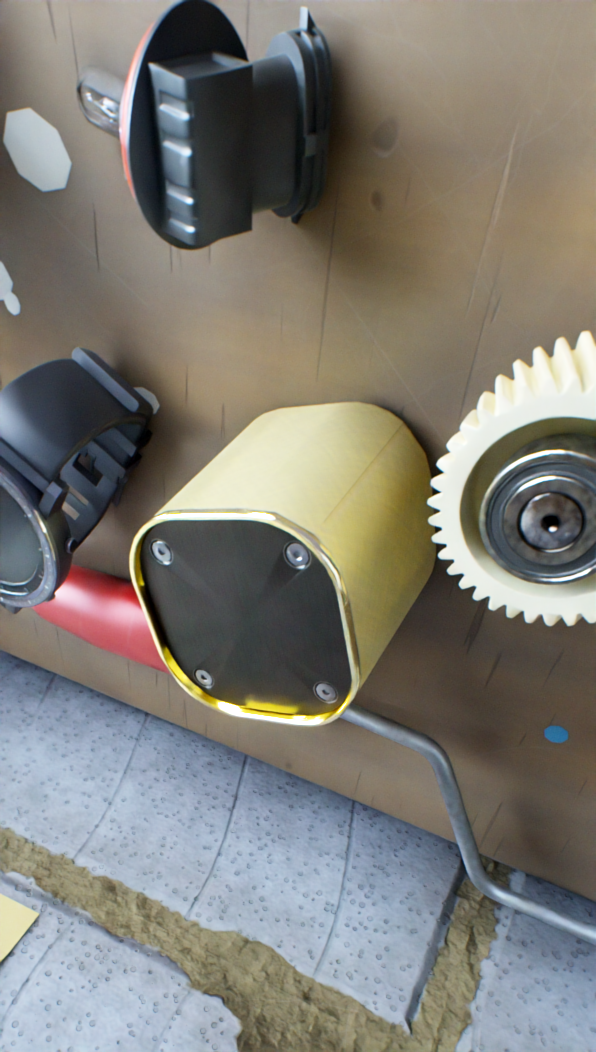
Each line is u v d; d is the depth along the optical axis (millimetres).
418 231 177
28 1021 267
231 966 281
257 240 193
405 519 198
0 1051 260
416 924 294
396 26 161
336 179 178
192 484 194
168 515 182
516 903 282
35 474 199
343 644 186
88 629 283
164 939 287
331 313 196
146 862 308
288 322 202
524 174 163
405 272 183
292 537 173
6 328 246
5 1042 262
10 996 272
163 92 155
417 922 295
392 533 192
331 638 187
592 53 152
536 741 254
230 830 319
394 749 287
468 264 176
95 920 291
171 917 293
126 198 202
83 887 300
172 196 164
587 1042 269
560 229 166
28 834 315
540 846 286
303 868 308
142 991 274
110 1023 267
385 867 310
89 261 218
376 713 259
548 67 155
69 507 284
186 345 220
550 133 159
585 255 166
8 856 308
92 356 219
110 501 263
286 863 310
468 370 190
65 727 353
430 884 306
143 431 241
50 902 296
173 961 282
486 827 292
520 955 288
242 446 202
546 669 234
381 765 296
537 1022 272
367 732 288
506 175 164
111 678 342
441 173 169
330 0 164
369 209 178
